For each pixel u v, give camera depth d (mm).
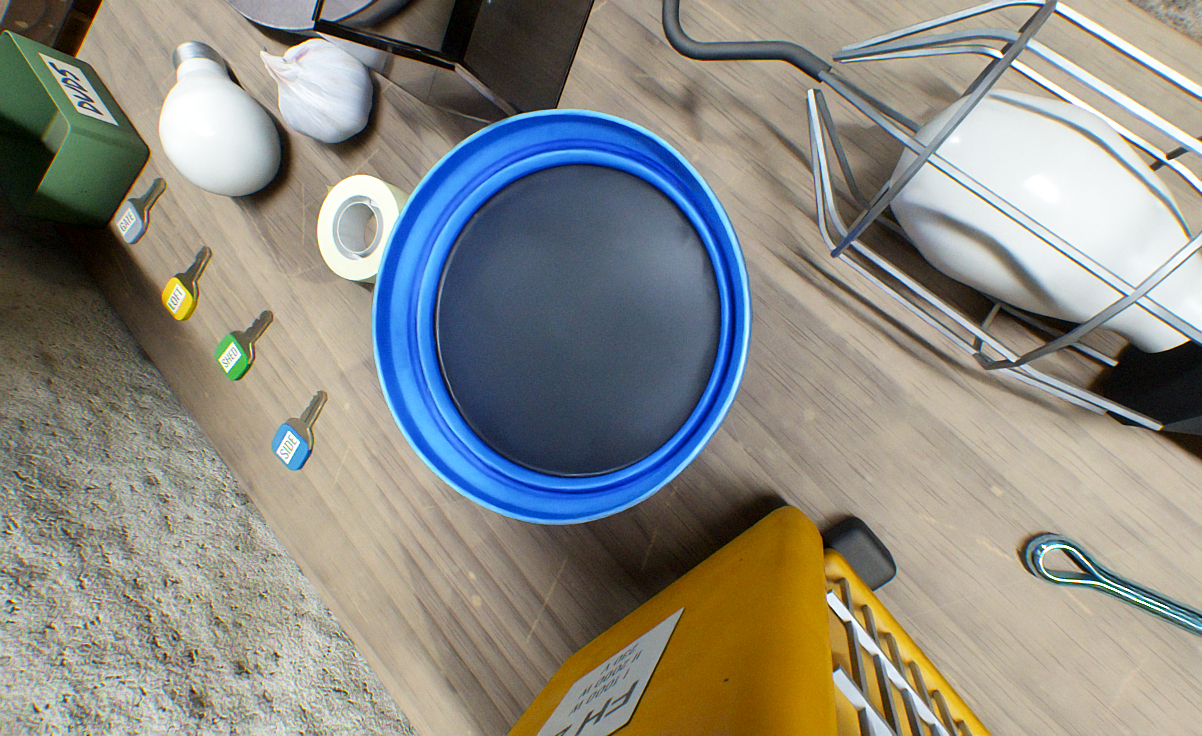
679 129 257
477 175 278
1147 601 197
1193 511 197
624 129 240
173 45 372
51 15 461
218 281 362
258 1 316
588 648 234
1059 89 183
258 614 308
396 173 312
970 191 146
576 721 151
